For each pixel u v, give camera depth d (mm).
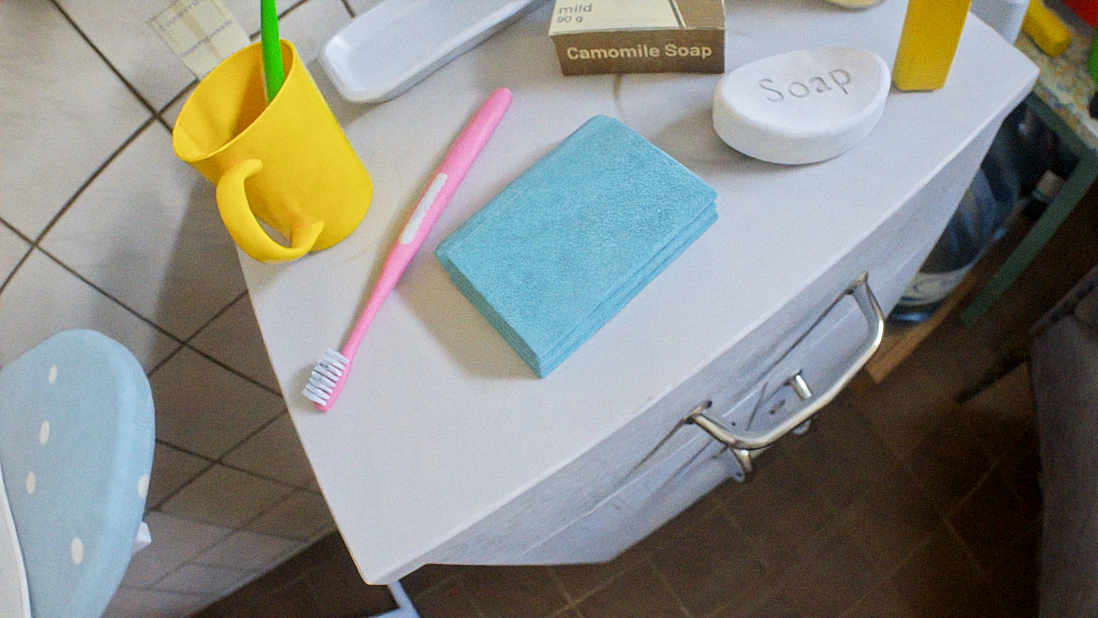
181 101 340
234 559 924
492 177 290
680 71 292
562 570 952
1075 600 398
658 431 308
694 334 234
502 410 238
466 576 979
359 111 338
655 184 243
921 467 875
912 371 953
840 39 285
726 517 931
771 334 293
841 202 243
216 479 703
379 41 361
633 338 239
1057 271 937
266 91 222
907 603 776
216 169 216
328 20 367
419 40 350
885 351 832
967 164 313
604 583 928
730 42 299
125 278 408
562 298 230
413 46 349
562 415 231
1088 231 945
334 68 334
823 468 925
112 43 273
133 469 216
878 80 230
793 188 252
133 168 350
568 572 948
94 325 415
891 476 885
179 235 419
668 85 293
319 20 363
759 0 310
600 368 236
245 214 212
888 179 243
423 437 240
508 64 325
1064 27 491
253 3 323
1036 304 927
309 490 880
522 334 227
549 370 237
